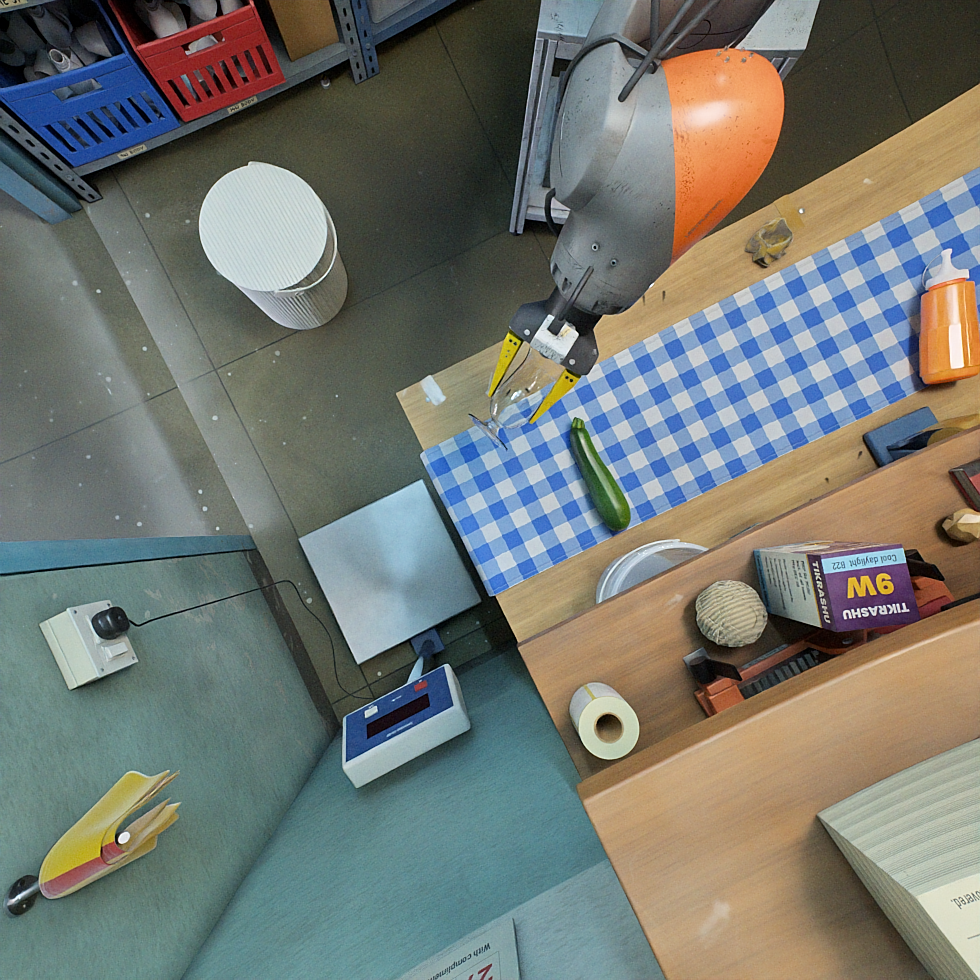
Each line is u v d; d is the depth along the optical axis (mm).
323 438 1848
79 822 751
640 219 512
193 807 1008
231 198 1542
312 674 1774
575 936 547
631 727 574
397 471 1843
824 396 1046
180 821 966
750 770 281
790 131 1895
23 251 1875
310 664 1795
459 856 763
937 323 999
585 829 687
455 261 1876
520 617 1027
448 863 761
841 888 278
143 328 1864
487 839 769
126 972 796
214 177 1888
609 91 476
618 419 1044
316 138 1895
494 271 1875
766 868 279
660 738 625
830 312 1053
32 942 715
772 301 1054
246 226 1540
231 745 1193
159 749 992
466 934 620
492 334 1865
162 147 1892
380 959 656
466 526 1032
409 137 1895
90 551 1063
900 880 238
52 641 877
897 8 1908
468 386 1048
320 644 1816
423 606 1738
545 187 1734
